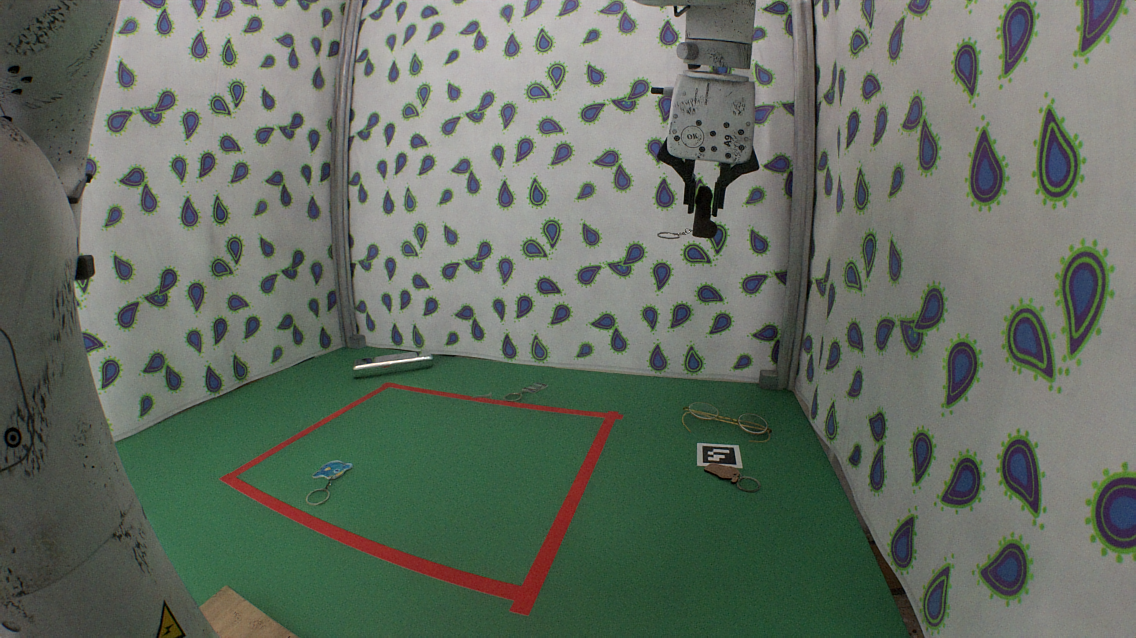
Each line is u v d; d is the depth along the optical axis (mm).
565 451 480
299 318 704
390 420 517
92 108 83
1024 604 121
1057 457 130
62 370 54
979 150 203
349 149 750
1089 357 118
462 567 284
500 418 555
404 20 664
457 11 650
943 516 226
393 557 279
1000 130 180
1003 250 191
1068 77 114
